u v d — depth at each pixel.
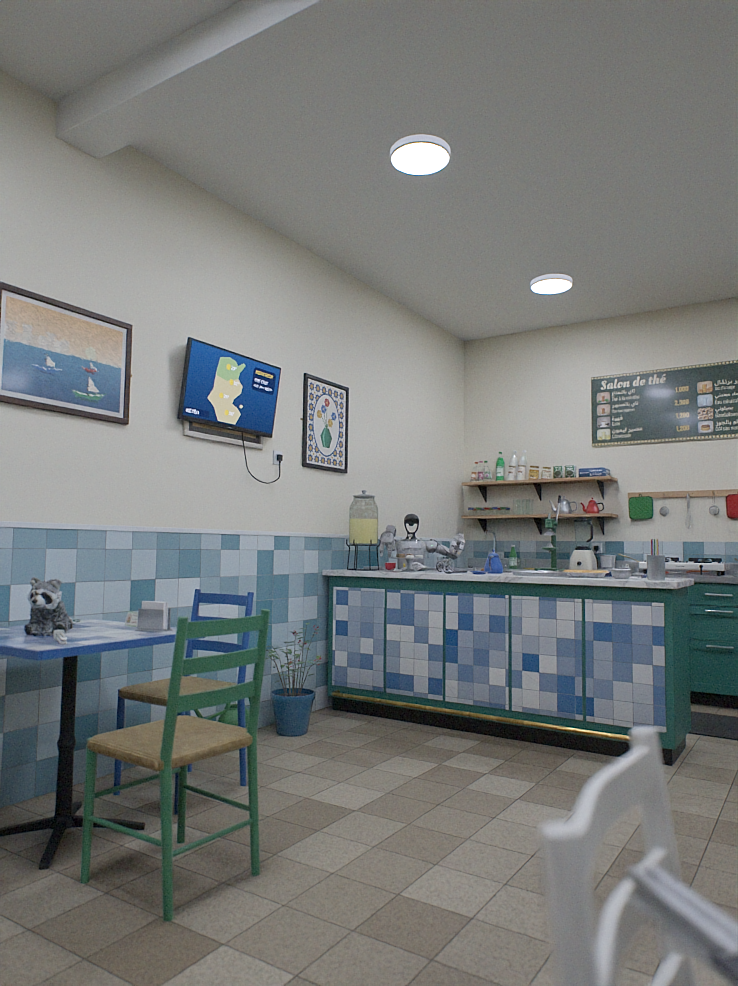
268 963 1.808
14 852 2.439
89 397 3.235
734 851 2.519
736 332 5.437
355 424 5.100
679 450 5.602
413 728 4.183
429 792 3.089
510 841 2.582
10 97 2.973
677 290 5.336
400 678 4.339
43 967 1.780
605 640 3.690
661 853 0.786
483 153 3.520
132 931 1.950
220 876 2.281
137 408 3.477
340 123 3.285
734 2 2.533
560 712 3.792
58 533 3.098
